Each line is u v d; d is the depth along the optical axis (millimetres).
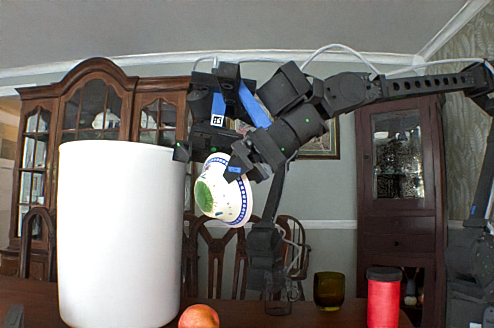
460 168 1909
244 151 436
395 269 572
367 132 1883
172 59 2530
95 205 519
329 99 449
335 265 2279
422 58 2352
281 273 895
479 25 1629
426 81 570
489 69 551
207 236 1096
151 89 2063
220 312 688
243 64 2508
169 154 601
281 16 1970
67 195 534
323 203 2341
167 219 593
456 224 1920
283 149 453
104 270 511
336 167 2368
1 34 2000
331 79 454
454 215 1967
